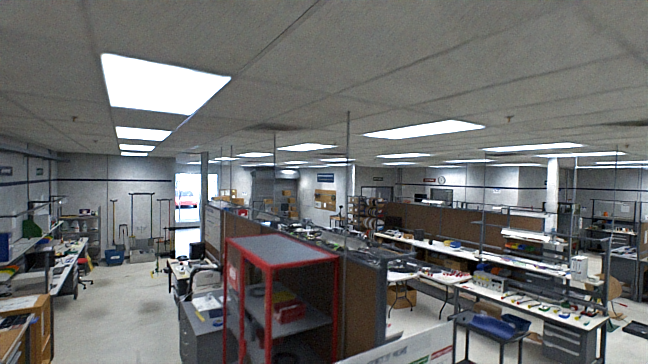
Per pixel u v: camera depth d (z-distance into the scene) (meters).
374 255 7.089
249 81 1.706
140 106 2.362
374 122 2.862
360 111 2.406
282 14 0.994
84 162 8.411
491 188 10.339
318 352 2.824
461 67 1.425
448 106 2.181
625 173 10.678
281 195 16.559
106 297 6.222
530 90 1.758
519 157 6.562
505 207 6.704
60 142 5.474
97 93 2.036
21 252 4.390
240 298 2.741
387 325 2.417
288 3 0.931
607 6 0.909
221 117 2.760
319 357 2.707
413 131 3.292
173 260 6.364
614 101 1.952
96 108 2.512
